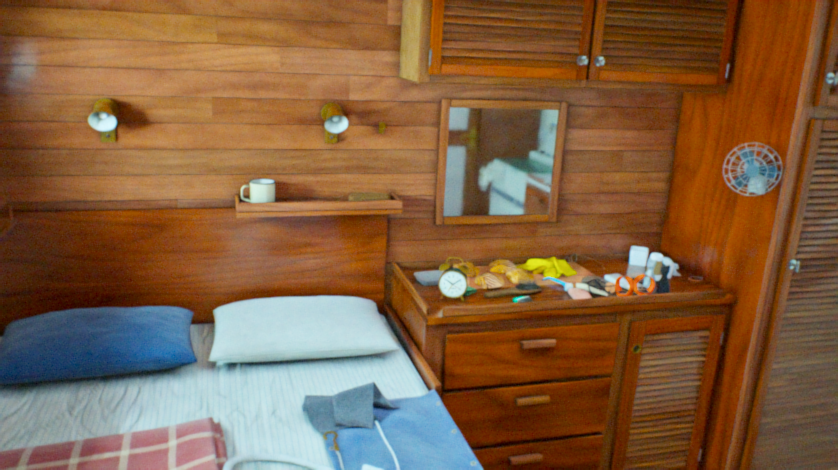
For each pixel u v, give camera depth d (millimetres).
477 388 2374
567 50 2336
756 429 2566
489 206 2707
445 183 2621
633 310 2436
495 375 2354
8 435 1773
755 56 2431
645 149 2841
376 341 2235
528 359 2373
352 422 1868
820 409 2647
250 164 2424
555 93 2664
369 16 2396
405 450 1781
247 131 2390
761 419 2568
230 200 2439
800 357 2532
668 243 2937
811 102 2251
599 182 2825
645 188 2893
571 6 2308
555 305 2340
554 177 2738
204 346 2323
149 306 2345
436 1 2168
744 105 2489
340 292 2626
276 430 1846
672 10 2402
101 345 2030
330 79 2418
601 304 2391
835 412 2661
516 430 2443
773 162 2366
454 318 2248
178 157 2352
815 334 2530
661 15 2400
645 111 2792
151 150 2322
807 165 2291
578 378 2480
